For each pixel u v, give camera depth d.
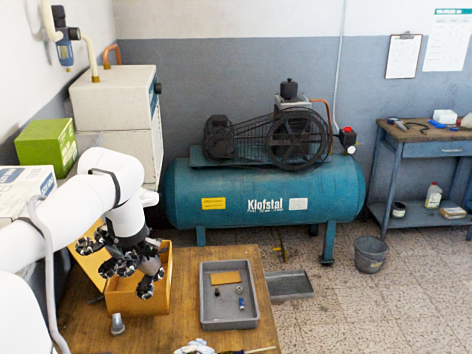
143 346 1.284
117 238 0.826
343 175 2.742
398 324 2.520
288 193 2.699
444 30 2.895
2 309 0.401
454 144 2.867
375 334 2.452
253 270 1.606
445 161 3.376
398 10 2.809
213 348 1.278
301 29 2.810
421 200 3.502
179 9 2.687
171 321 1.375
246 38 2.805
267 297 1.475
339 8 2.770
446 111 3.083
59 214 0.545
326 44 2.869
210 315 1.392
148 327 1.352
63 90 1.632
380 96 3.075
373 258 2.834
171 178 2.691
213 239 3.307
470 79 3.077
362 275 2.921
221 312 1.404
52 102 1.506
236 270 1.595
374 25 2.840
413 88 3.069
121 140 1.703
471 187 3.435
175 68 2.853
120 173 0.647
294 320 2.549
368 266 2.884
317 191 2.714
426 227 3.460
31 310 0.444
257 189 2.683
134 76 1.749
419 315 2.586
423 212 3.330
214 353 1.215
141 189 0.858
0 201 0.856
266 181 2.696
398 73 2.987
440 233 3.382
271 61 2.889
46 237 0.504
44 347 0.472
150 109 1.684
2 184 0.923
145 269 0.999
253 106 3.024
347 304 2.670
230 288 1.509
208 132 2.643
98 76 1.651
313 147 2.871
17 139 1.082
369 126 3.177
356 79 3.001
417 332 2.465
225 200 2.671
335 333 2.459
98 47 2.231
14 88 1.202
